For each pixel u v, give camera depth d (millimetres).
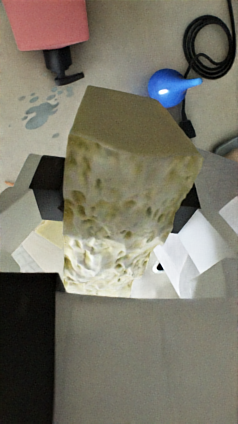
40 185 58
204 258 66
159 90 243
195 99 303
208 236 61
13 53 220
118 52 250
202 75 283
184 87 212
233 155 337
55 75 246
